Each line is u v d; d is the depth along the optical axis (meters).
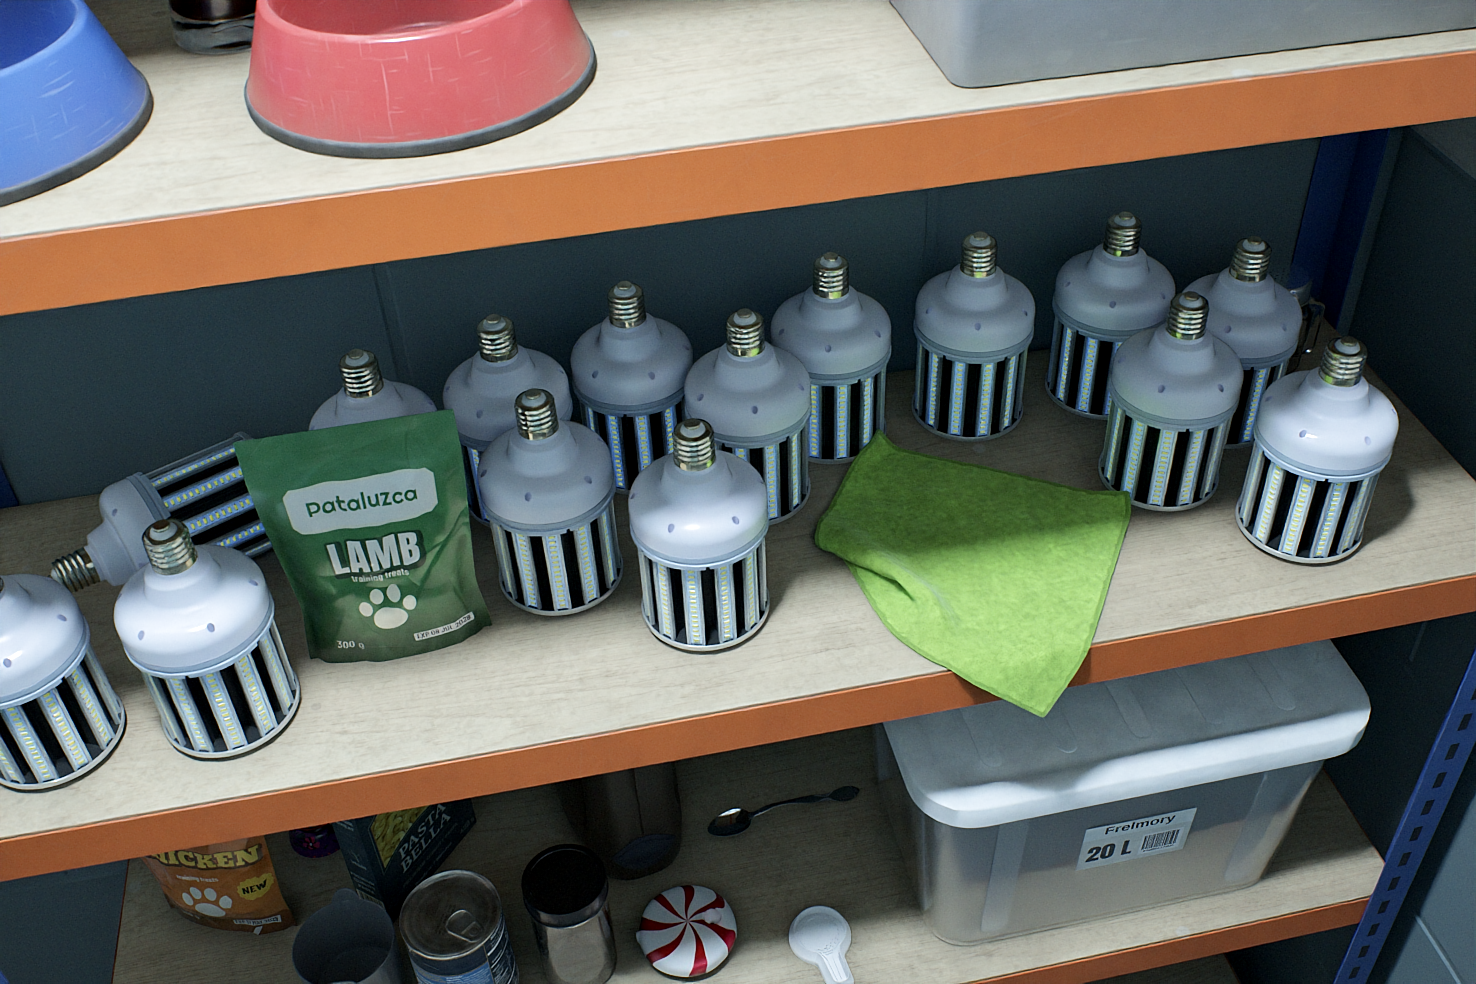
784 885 1.376
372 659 1.037
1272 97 0.768
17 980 1.588
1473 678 1.144
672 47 0.810
